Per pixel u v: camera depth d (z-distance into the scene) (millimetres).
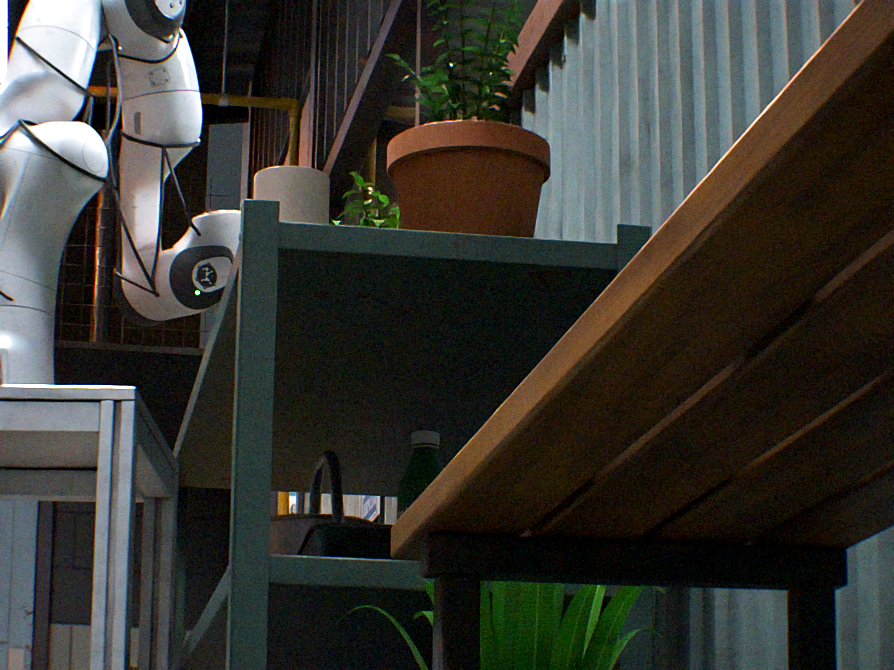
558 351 1216
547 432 1317
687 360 1154
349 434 3089
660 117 2565
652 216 2618
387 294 2430
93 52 2961
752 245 965
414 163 2452
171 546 2931
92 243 9507
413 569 2217
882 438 1325
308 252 2287
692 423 1291
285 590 2225
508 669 1966
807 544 1674
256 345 2244
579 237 2978
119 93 2991
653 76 2646
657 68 2582
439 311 2493
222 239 3150
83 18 2947
